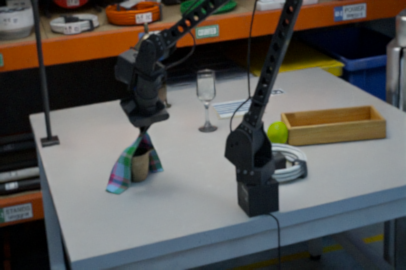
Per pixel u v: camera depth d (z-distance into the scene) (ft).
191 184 6.450
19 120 12.076
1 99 11.903
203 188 6.353
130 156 6.445
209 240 5.652
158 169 6.795
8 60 8.836
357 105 8.159
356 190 6.105
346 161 6.695
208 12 5.624
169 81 10.073
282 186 6.280
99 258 5.381
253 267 10.235
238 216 5.806
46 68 11.994
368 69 10.486
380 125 7.110
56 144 7.613
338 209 5.981
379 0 10.124
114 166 6.588
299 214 5.867
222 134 7.584
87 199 6.304
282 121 7.428
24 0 10.191
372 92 10.628
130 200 6.225
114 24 9.611
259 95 5.702
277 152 6.815
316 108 8.158
